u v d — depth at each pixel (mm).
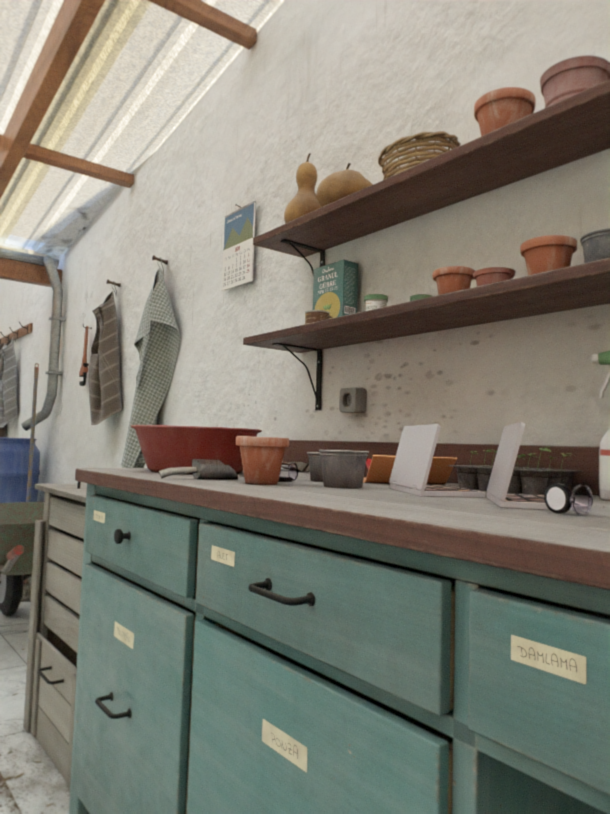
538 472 1071
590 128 1112
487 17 1440
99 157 2982
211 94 2514
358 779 708
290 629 826
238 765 901
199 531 1038
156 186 2898
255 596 896
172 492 1107
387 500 889
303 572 812
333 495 947
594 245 1039
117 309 3190
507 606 572
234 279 2225
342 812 725
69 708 1698
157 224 2860
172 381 2624
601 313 1180
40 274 3913
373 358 1667
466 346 1425
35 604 1984
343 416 1748
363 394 1667
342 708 737
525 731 549
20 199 3305
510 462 837
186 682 1055
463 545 604
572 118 1081
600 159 1201
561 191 1262
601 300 1141
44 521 2028
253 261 2178
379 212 1543
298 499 859
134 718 1191
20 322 4816
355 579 734
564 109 1058
